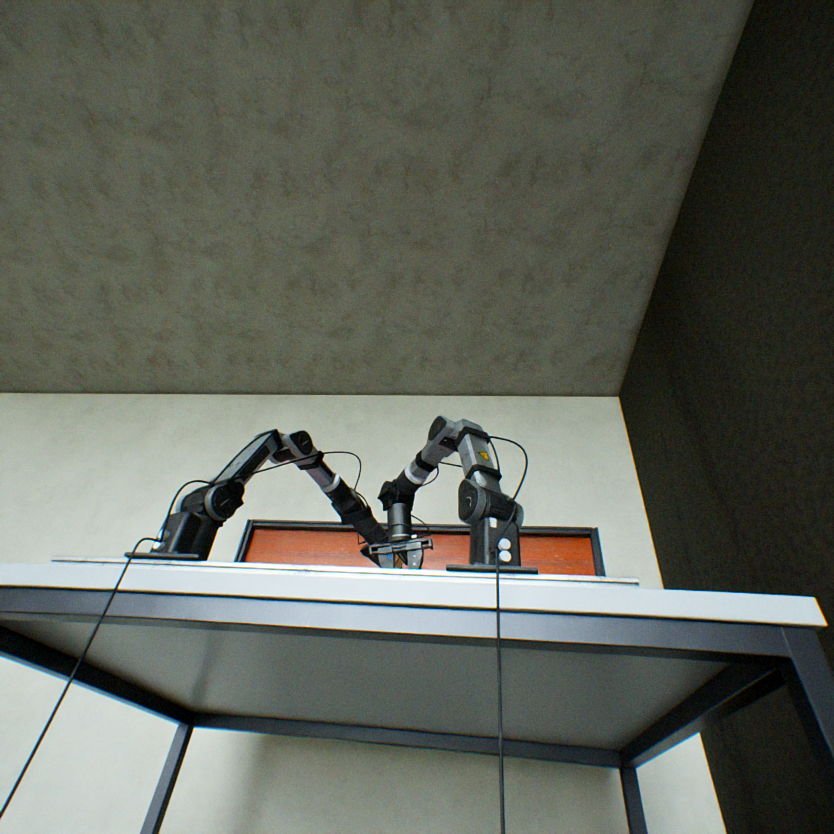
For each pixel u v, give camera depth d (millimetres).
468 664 886
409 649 850
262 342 2733
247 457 1006
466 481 854
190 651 1005
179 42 1710
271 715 1510
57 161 2069
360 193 2044
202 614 722
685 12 1533
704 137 1775
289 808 1729
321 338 2670
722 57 1605
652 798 1660
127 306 2626
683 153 1819
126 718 1961
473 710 1180
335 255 2277
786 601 627
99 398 3180
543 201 1998
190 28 1678
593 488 2428
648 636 629
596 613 649
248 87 1789
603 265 2187
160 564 789
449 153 1893
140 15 1668
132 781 1827
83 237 2331
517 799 1687
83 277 2509
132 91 1840
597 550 1792
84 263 2443
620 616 649
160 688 1339
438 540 1921
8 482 2797
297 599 715
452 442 1063
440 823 1665
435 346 2638
